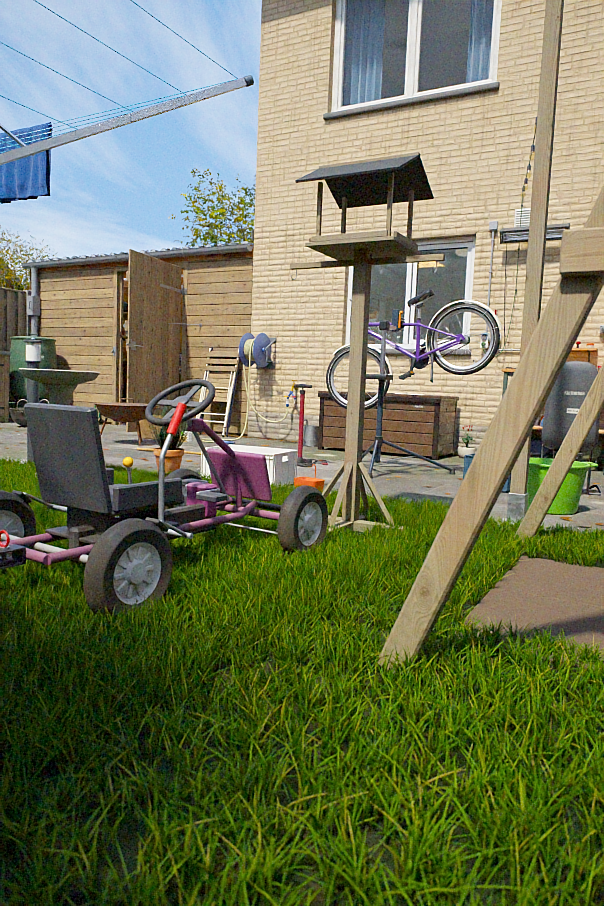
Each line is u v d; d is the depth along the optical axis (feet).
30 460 14.329
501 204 20.335
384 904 2.606
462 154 20.800
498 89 20.153
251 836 2.882
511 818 3.168
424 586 4.516
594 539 8.978
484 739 3.877
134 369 23.797
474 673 4.391
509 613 6.086
